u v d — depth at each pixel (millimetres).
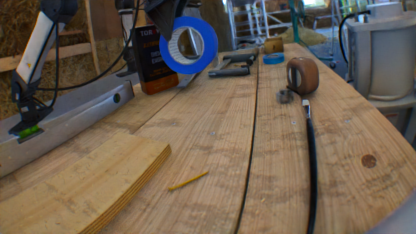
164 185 145
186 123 283
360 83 523
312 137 165
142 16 2474
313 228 53
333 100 242
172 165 179
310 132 175
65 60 1240
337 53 2691
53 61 1121
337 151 135
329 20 6064
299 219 73
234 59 663
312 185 99
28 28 946
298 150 163
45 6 301
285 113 253
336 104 228
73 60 1330
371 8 575
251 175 145
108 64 1703
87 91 609
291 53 631
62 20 338
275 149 177
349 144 135
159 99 412
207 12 4579
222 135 233
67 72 1228
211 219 96
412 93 374
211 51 353
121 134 230
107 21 2182
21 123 270
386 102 445
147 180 150
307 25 6377
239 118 272
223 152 194
